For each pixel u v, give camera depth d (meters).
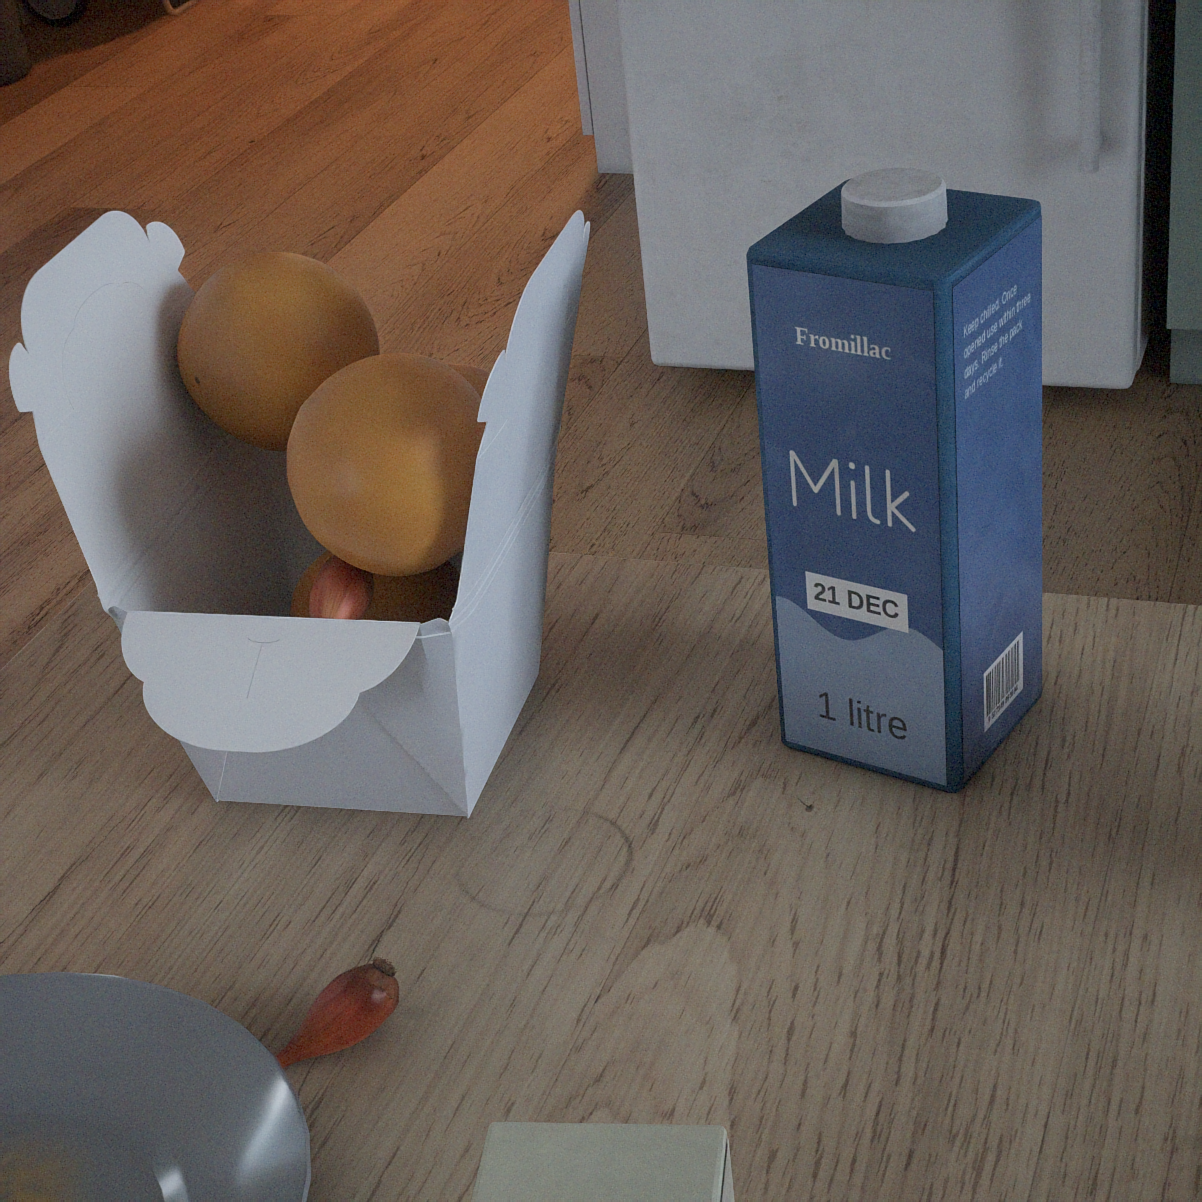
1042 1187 0.587
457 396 0.686
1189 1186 0.582
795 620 0.743
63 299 0.725
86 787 0.800
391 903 0.722
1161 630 0.816
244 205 3.589
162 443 0.775
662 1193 0.395
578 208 3.417
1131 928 0.673
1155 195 2.640
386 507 0.674
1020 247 0.685
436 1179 0.612
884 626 0.722
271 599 0.837
